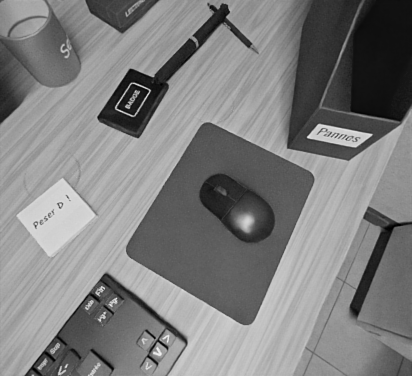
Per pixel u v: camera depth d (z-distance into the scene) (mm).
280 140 387
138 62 424
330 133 323
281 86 416
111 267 328
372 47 373
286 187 360
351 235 346
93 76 414
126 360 286
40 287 319
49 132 383
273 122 396
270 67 427
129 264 329
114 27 436
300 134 339
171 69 390
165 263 327
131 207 351
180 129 389
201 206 350
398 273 857
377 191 915
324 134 327
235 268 327
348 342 966
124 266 328
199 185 359
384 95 319
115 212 349
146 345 287
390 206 945
